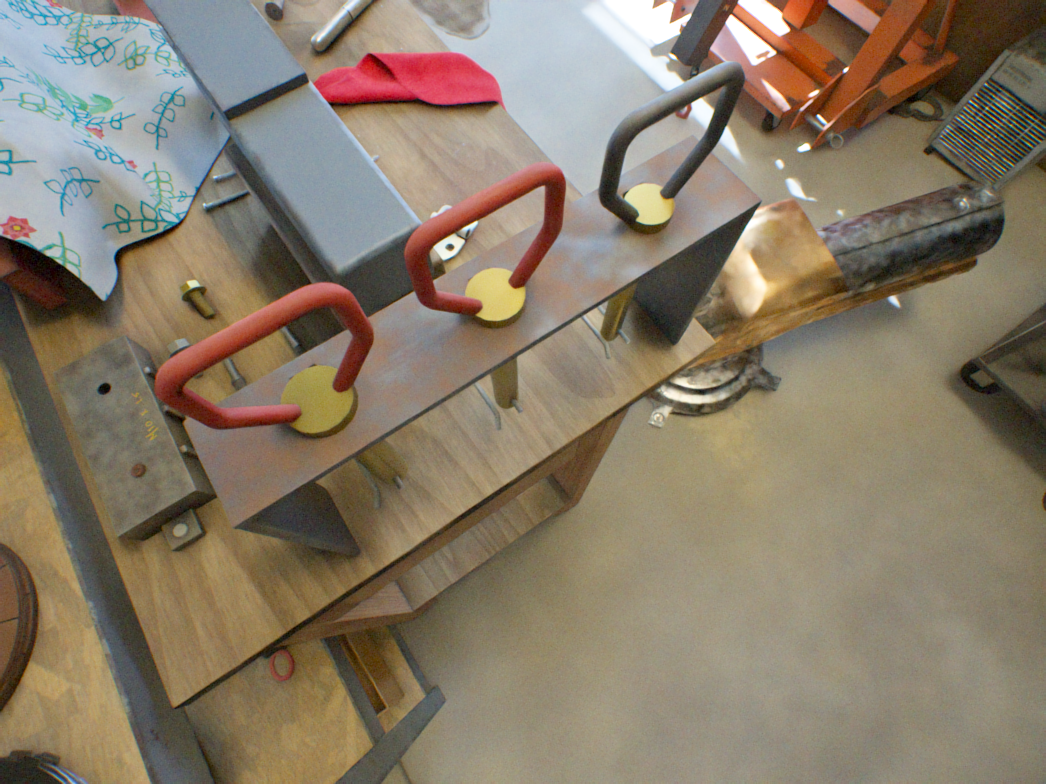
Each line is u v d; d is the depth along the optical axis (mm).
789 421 1387
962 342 1468
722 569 1255
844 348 1462
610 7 1966
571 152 1716
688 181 306
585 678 1174
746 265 1048
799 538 1280
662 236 293
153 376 440
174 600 394
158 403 422
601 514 1302
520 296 270
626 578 1248
